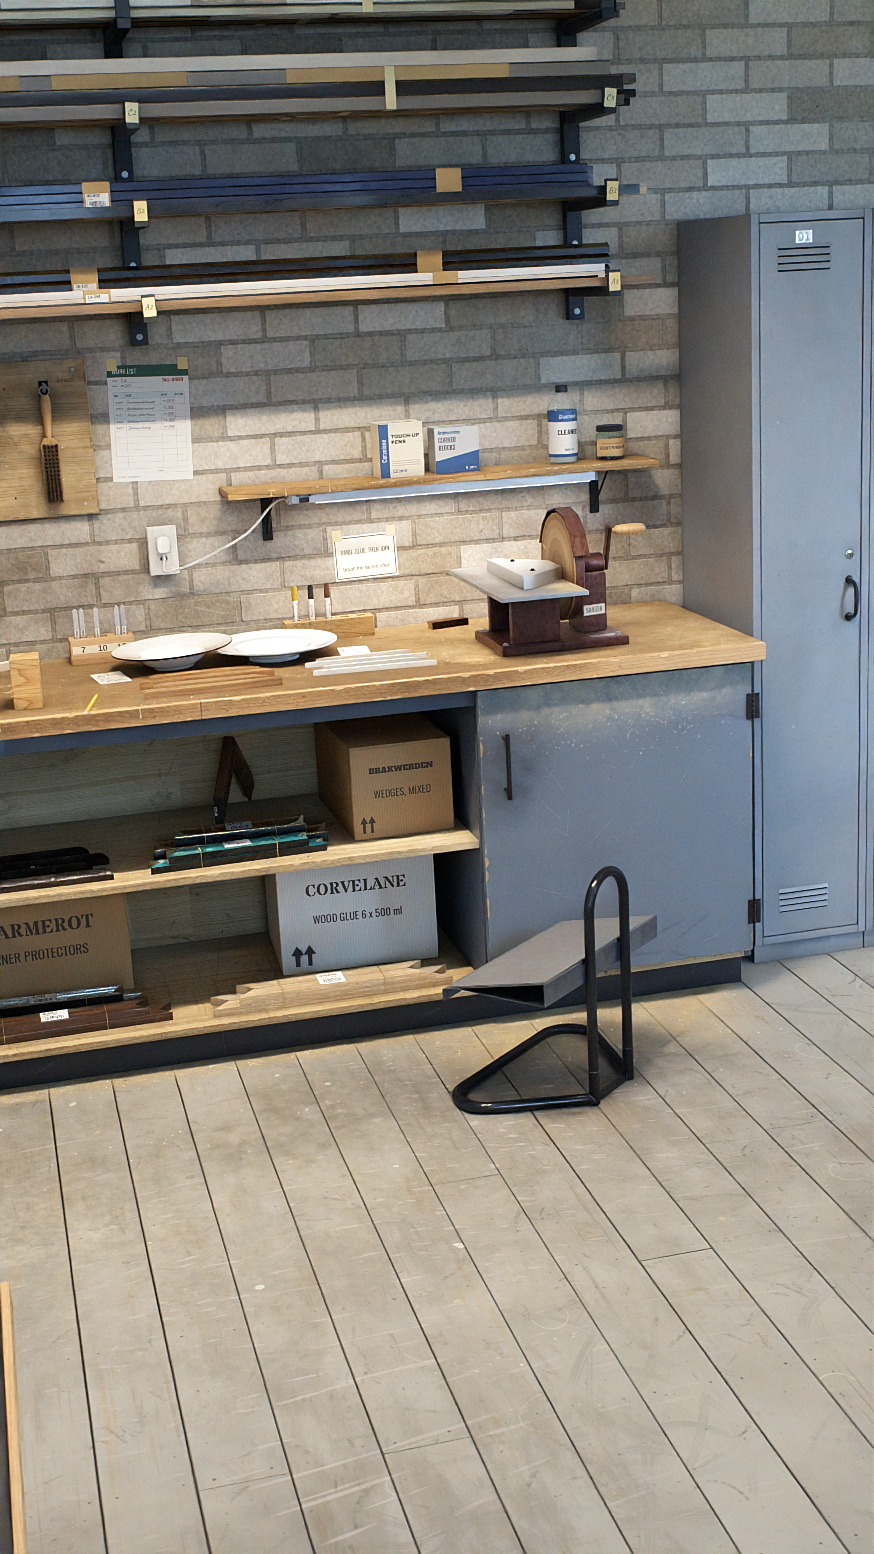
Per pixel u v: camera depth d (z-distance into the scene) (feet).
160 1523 8.688
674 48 14.690
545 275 14.256
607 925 13.329
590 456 15.328
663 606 15.464
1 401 14.023
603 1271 10.667
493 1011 14.364
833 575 14.501
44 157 13.739
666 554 15.700
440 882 15.214
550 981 12.203
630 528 14.032
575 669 13.464
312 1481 8.934
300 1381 9.753
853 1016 14.047
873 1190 11.423
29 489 14.229
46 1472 9.110
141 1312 10.493
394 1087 13.238
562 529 13.880
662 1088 12.992
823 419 14.167
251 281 13.922
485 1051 13.768
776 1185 11.548
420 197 13.562
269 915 15.191
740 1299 10.306
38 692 12.839
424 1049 13.861
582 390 15.176
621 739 13.786
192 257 14.170
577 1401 9.454
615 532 14.034
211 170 14.051
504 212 14.671
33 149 13.707
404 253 14.179
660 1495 8.698
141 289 13.549
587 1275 10.633
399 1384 9.681
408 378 14.800
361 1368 9.841
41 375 14.049
